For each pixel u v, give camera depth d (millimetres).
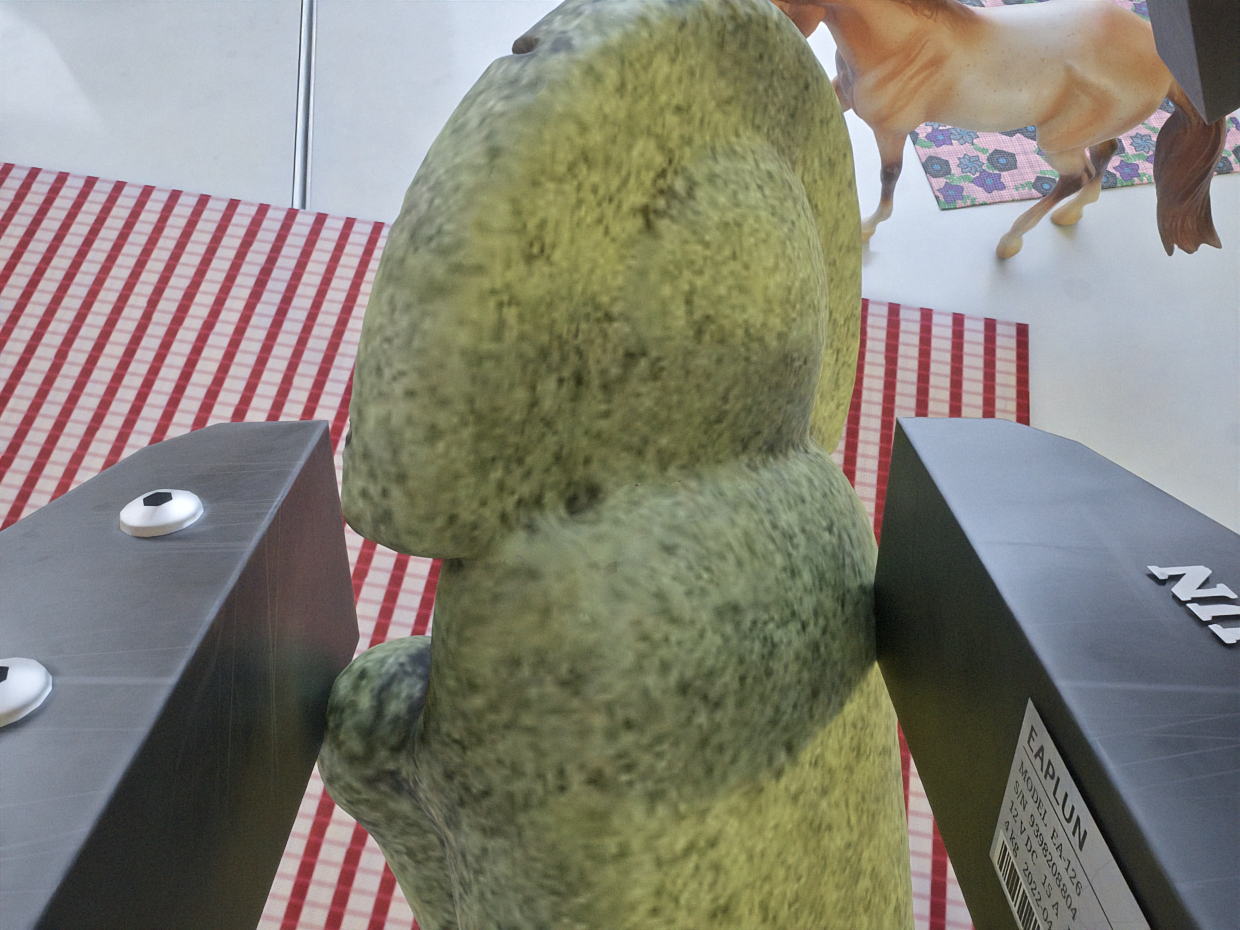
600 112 73
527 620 75
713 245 84
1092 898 55
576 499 82
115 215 501
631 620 76
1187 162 435
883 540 99
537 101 70
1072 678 61
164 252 491
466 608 76
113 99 541
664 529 81
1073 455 87
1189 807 52
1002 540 75
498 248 68
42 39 561
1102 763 55
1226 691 60
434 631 79
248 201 507
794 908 85
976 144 535
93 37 562
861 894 95
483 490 73
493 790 78
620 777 75
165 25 568
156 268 486
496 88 72
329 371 461
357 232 499
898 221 511
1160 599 68
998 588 69
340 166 521
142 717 58
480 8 579
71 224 498
